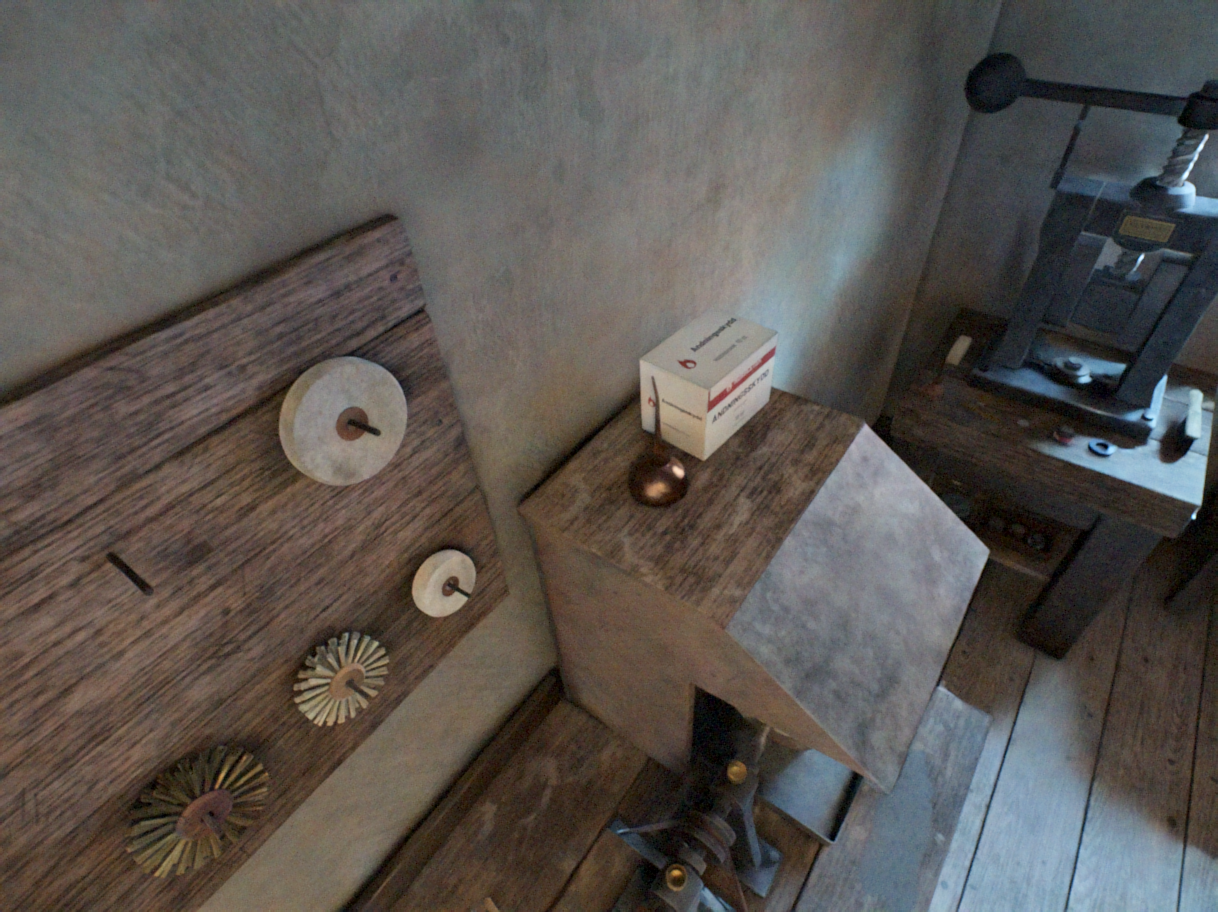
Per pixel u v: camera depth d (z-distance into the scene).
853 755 0.653
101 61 0.343
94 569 0.417
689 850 0.728
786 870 0.910
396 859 0.877
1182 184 1.432
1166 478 1.567
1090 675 1.996
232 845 0.612
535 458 0.815
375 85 0.468
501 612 0.891
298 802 0.665
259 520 0.501
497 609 0.879
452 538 0.705
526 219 0.643
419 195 0.533
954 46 1.631
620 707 0.976
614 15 0.634
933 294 2.456
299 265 0.455
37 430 0.364
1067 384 1.753
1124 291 1.564
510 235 0.633
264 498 0.498
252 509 0.493
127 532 0.425
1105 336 2.199
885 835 0.936
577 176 0.679
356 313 0.501
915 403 1.805
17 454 0.360
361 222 0.500
